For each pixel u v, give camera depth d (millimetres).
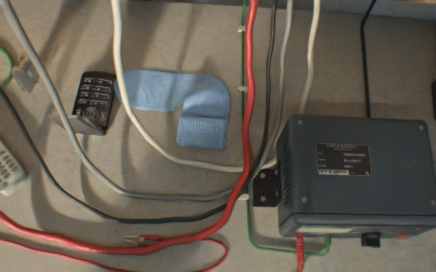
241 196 640
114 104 691
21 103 681
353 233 587
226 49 743
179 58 731
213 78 717
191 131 671
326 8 874
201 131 672
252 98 636
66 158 652
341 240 633
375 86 736
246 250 619
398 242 637
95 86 691
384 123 584
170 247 614
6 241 597
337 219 531
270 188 653
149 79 708
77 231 613
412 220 536
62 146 659
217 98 702
